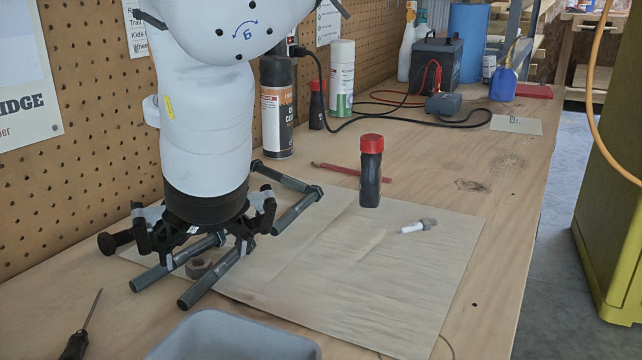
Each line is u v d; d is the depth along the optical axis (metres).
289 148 1.006
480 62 1.683
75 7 0.630
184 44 0.264
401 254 0.675
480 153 1.053
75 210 0.691
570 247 2.367
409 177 0.928
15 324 0.538
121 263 0.650
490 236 0.727
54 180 0.652
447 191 0.872
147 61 0.755
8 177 0.595
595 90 4.469
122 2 0.690
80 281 0.612
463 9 1.597
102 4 0.664
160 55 0.325
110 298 0.582
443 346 0.515
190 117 0.329
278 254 0.671
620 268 1.759
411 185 0.894
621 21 4.013
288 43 1.061
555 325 1.847
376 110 1.359
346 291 0.598
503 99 1.459
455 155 1.040
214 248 0.683
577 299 1.994
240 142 0.368
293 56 1.072
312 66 1.241
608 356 1.702
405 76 1.687
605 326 1.845
